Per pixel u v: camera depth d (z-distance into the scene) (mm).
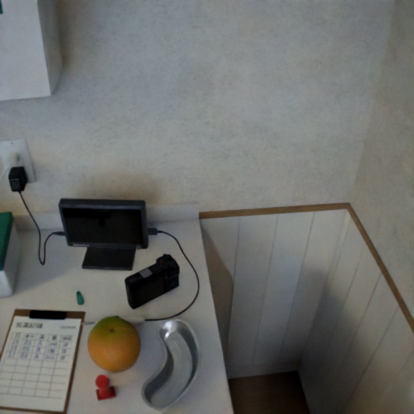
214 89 954
